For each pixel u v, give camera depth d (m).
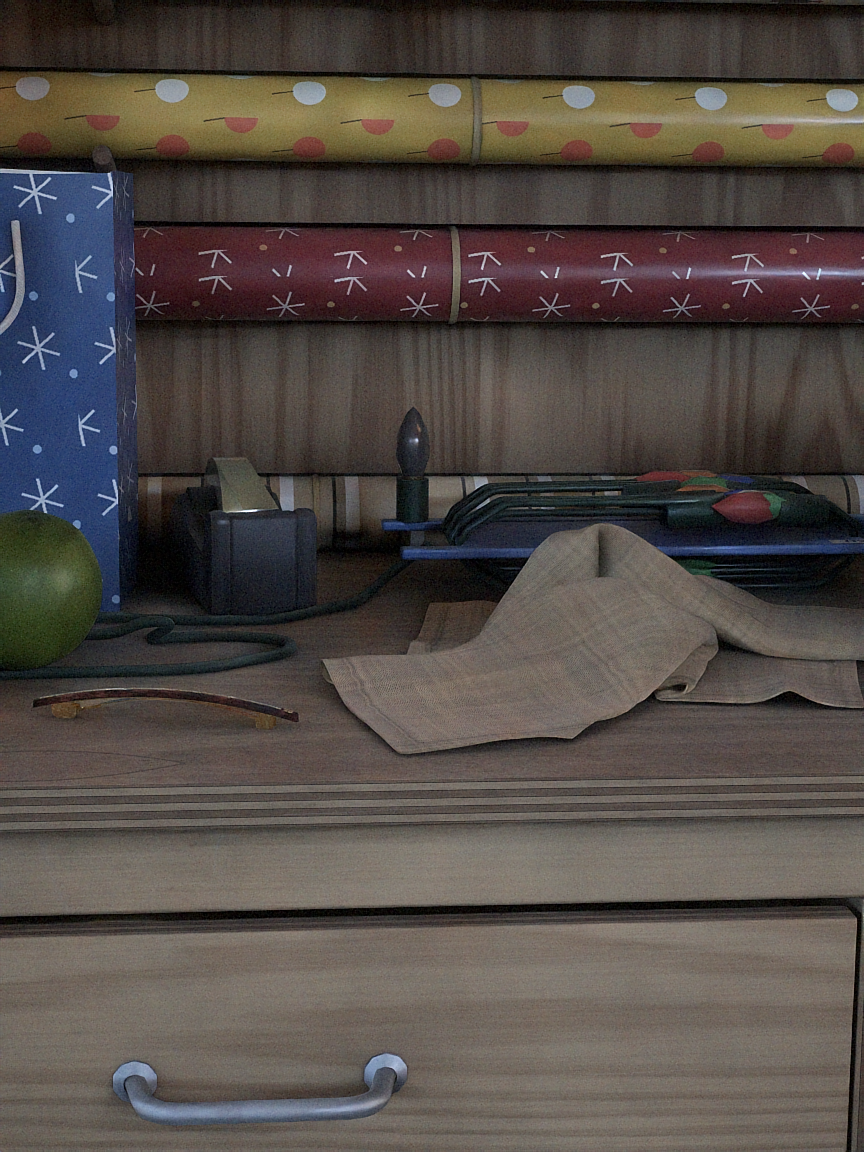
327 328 1.355
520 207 1.353
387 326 1.359
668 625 1.003
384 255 1.296
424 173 1.343
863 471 1.406
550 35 1.335
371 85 1.289
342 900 0.873
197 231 1.296
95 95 1.268
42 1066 0.865
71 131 1.270
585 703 0.958
